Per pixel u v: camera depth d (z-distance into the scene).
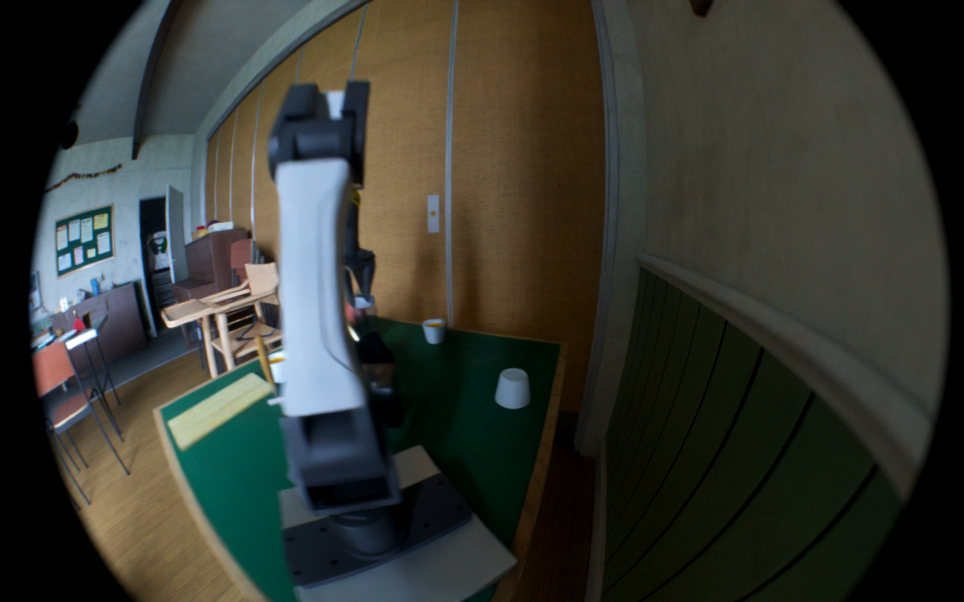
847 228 0.075
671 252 0.545
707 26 0.179
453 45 0.824
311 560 0.138
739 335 0.249
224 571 0.305
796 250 0.148
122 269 1.220
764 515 0.114
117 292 1.057
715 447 0.250
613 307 0.905
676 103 0.408
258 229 1.573
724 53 0.176
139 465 0.406
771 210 0.183
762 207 0.200
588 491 0.911
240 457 0.246
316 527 0.174
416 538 0.188
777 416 0.150
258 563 0.121
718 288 0.287
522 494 0.269
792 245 0.154
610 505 0.670
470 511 0.224
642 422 0.596
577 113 0.792
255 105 1.306
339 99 0.212
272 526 0.172
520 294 1.054
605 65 0.675
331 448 0.151
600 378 0.990
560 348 0.667
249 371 0.471
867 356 0.055
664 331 0.548
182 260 2.174
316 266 0.165
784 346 0.149
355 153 0.190
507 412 0.425
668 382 0.478
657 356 0.576
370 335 0.493
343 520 0.149
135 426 0.590
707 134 0.308
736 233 0.267
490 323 1.131
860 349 0.064
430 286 1.177
